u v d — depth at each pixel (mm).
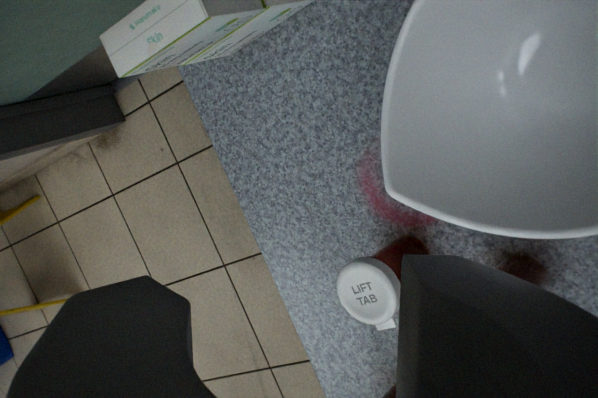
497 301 118
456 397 123
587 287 401
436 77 367
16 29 1197
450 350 123
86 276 2244
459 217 348
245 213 533
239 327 1912
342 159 468
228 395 2021
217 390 2043
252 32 452
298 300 528
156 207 1960
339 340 517
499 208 352
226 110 513
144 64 407
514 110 381
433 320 127
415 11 334
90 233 2166
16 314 2544
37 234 2325
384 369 501
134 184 1986
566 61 363
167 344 104
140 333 110
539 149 372
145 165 1933
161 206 1947
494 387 112
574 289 406
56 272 2330
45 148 1807
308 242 506
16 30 1201
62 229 2240
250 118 502
